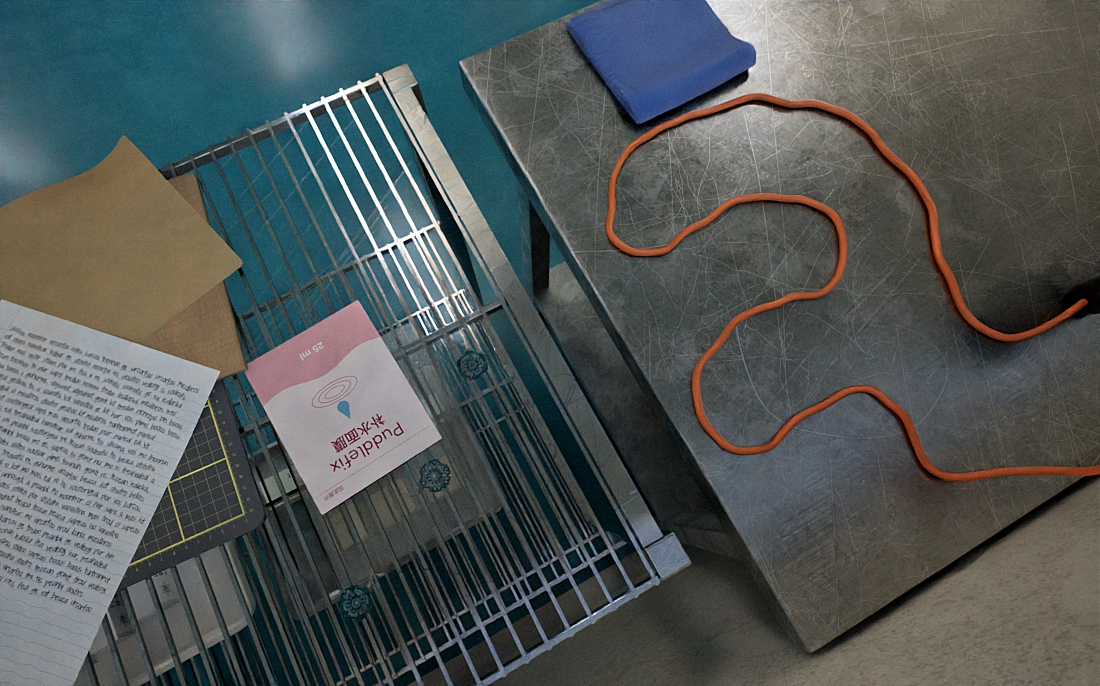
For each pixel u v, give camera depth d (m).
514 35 1.520
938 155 0.582
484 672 1.065
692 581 0.899
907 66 0.609
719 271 0.544
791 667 0.481
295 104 1.453
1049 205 0.569
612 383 1.097
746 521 0.486
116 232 0.521
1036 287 0.546
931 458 0.502
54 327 0.494
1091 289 0.519
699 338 0.527
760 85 0.599
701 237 0.553
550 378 0.499
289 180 1.397
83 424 0.473
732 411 0.510
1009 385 0.521
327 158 1.415
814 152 0.580
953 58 0.613
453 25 1.525
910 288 0.543
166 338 0.494
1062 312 0.540
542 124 0.583
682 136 0.582
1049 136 0.590
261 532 0.993
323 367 0.494
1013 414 0.514
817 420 0.509
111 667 0.712
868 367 0.523
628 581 0.458
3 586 0.442
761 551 0.480
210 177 1.396
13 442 0.468
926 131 0.589
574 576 1.176
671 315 0.532
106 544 0.454
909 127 0.590
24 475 0.464
